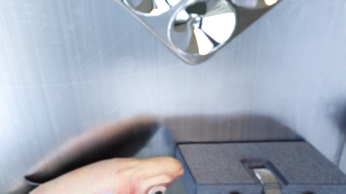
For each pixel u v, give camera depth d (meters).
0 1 0.204
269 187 0.208
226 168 0.221
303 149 0.230
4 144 0.259
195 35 0.202
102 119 0.241
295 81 0.217
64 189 0.242
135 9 0.190
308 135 0.236
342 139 0.235
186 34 0.202
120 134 0.247
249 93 0.223
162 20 0.192
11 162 0.267
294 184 0.206
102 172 0.232
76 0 0.201
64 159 0.262
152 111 0.235
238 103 0.228
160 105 0.232
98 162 0.245
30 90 0.234
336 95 0.220
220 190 0.212
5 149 0.261
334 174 0.209
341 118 0.228
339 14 0.196
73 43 0.214
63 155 0.260
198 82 0.222
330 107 0.224
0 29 0.213
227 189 0.211
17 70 0.227
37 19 0.208
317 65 0.211
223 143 0.242
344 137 0.235
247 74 0.217
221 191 0.212
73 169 0.267
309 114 0.228
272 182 0.209
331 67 0.211
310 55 0.208
